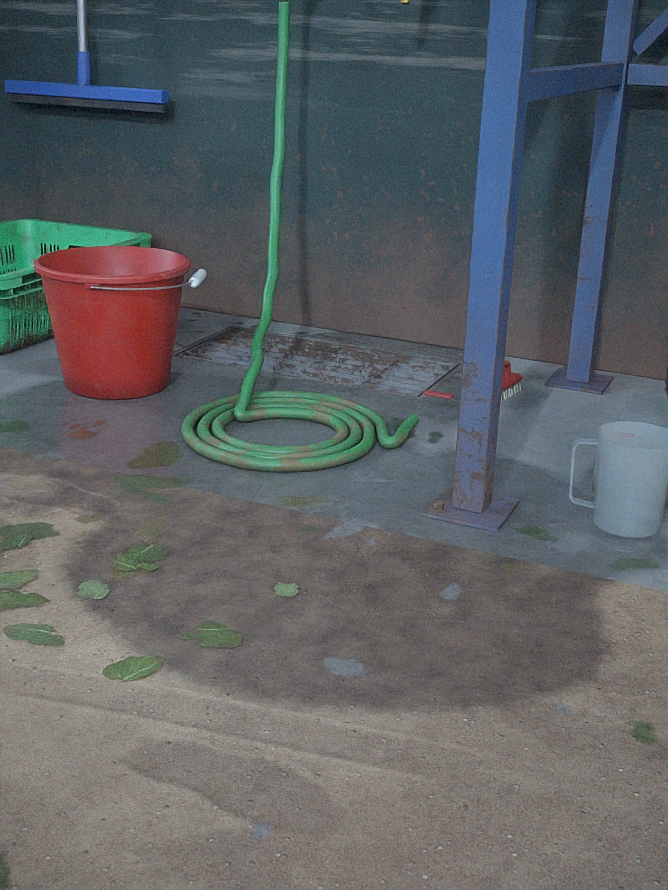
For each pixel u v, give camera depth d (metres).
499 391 1.657
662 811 1.077
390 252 2.562
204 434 1.936
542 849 1.022
